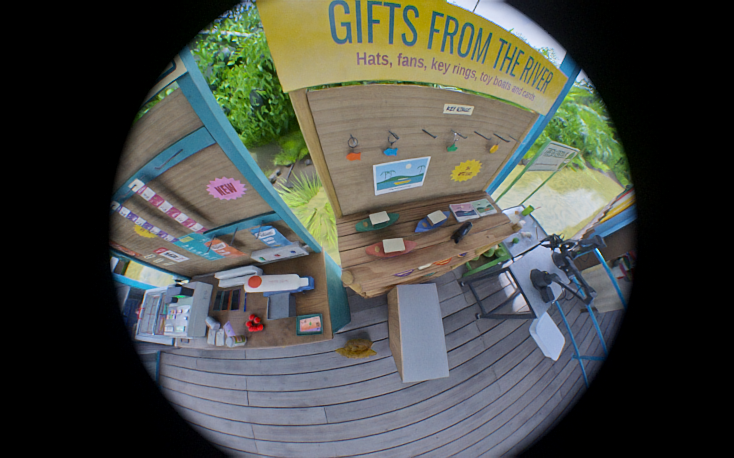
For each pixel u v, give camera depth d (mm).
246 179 374
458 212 634
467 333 1287
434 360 648
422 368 630
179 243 461
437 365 632
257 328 633
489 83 243
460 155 487
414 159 464
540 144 4311
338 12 114
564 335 1045
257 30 3179
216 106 193
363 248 552
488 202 677
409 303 834
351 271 501
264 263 863
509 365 1027
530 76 208
